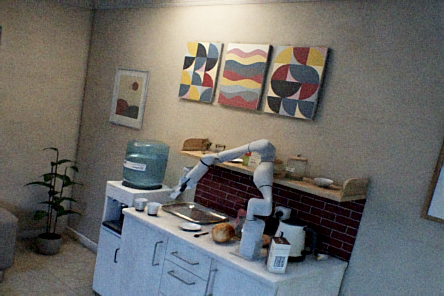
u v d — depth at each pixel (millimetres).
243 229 2348
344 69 2427
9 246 3335
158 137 3525
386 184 2287
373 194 2335
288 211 2665
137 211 2884
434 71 2113
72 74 4156
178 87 3348
